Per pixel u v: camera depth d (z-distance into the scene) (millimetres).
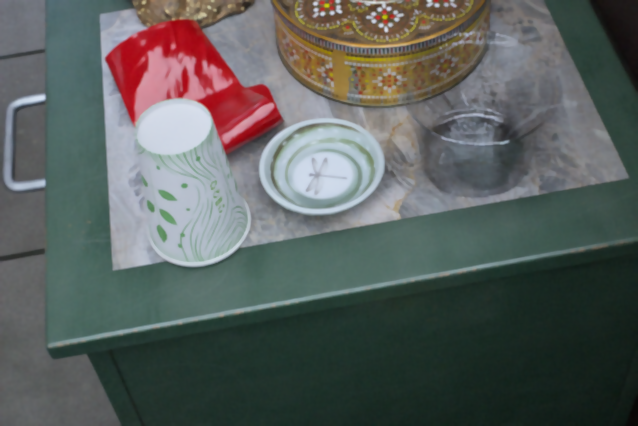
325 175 783
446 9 798
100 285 746
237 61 883
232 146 793
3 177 828
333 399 875
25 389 1367
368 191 750
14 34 1826
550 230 745
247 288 734
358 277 732
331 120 798
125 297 737
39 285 1473
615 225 744
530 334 844
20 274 1488
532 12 893
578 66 848
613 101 820
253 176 799
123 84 849
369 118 829
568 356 884
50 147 837
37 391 1363
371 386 868
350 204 744
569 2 899
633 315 848
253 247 757
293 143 799
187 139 685
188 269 749
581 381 926
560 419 981
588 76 840
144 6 913
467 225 754
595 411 980
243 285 736
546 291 796
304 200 768
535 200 764
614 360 904
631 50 909
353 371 843
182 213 710
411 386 880
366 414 906
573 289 800
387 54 790
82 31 925
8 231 1541
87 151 831
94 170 817
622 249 740
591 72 843
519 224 751
